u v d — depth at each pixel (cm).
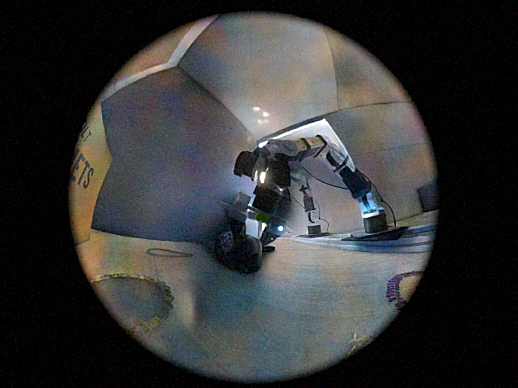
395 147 37.2
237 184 109.5
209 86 75.6
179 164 56.6
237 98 99.0
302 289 11.8
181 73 44.2
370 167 61.2
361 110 65.8
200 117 73.7
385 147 47.3
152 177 40.1
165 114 43.5
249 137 158.5
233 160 110.4
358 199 26.2
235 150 116.9
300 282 14.3
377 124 51.4
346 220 73.2
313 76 56.7
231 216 20.6
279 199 21.7
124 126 20.0
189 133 63.9
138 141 30.5
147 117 32.1
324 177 98.1
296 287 12.8
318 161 106.4
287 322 5.5
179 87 48.0
